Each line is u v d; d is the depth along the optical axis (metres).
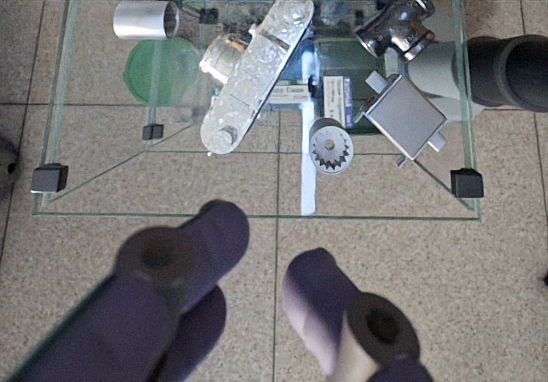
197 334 0.052
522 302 1.146
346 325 0.050
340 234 1.188
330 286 0.056
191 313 0.053
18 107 1.275
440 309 1.142
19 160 1.237
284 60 0.243
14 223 1.195
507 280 1.159
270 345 1.121
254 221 1.196
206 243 0.050
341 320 0.052
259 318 1.137
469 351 1.118
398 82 0.265
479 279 1.160
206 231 0.051
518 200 1.209
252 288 1.155
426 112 0.260
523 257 1.173
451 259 1.172
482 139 1.251
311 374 1.105
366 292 0.057
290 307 0.057
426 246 1.180
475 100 0.696
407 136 0.257
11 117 1.268
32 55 1.314
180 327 0.051
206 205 0.060
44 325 1.133
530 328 1.131
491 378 1.103
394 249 1.178
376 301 0.055
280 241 1.183
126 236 1.187
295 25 0.247
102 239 1.185
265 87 0.230
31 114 1.270
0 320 1.136
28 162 1.236
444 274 1.163
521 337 1.126
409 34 0.267
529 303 1.145
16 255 1.175
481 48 0.654
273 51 0.231
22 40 1.326
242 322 1.135
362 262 1.170
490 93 0.614
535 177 1.225
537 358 1.114
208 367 1.109
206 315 0.054
